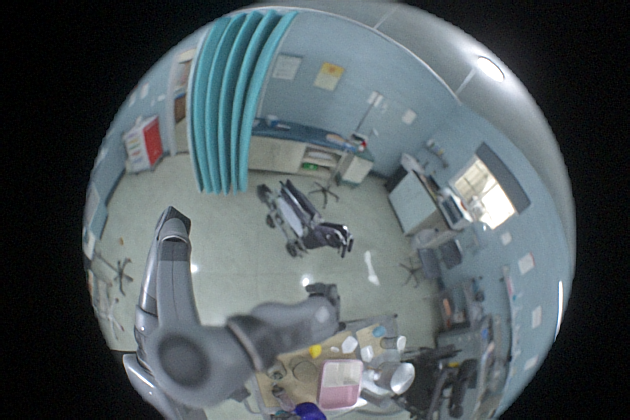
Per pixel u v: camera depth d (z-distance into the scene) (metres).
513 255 1.060
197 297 1.026
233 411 0.537
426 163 2.435
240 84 0.516
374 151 2.667
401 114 1.930
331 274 1.713
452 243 1.696
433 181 2.435
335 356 0.554
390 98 1.664
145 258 0.835
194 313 0.128
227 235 1.453
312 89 1.485
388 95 1.616
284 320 0.136
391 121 2.072
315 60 1.057
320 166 2.489
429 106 1.695
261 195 1.489
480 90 0.516
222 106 0.603
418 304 1.963
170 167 1.432
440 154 2.102
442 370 0.434
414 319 1.803
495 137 1.042
